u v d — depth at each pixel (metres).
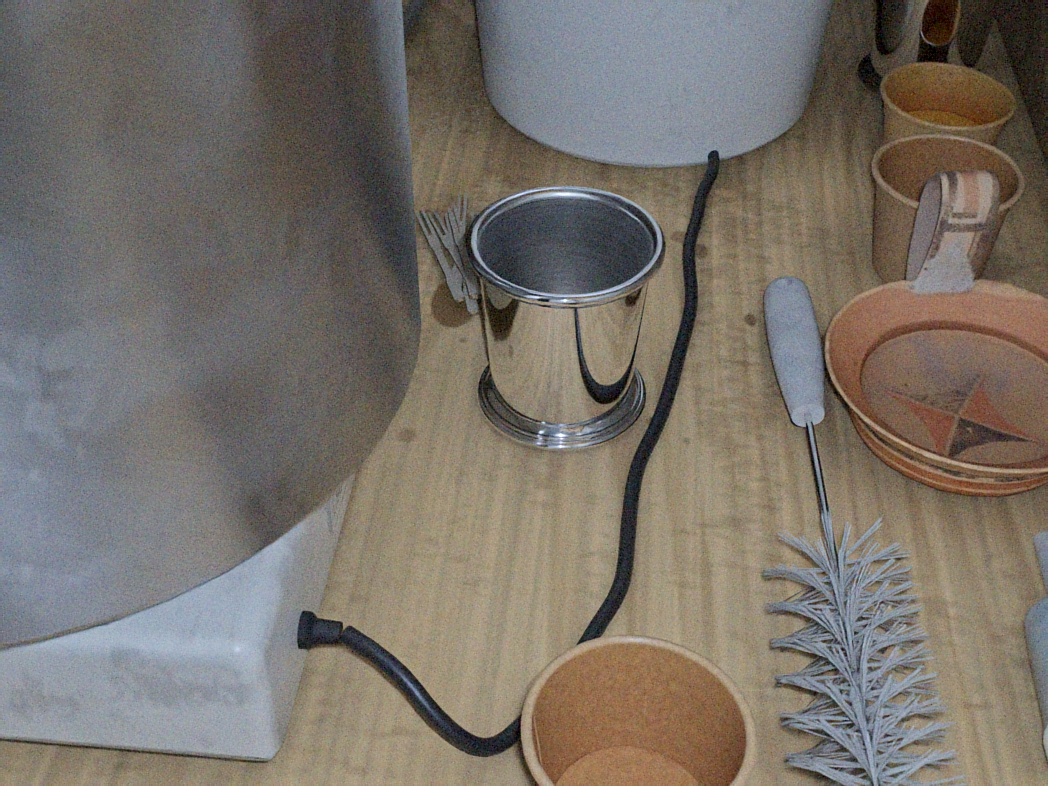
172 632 0.439
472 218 0.747
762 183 0.777
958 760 0.493
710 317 0.685
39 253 0.336
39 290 0.342
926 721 0.505
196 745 0.467
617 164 0.790
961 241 0.613
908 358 0.644
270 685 0.453
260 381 0.404
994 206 0.602
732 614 0.543
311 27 0.363
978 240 0.613
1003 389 0.634
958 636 0.535
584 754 0.487
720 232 0.741
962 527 0.578
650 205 0.760
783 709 0.509
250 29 0.343
